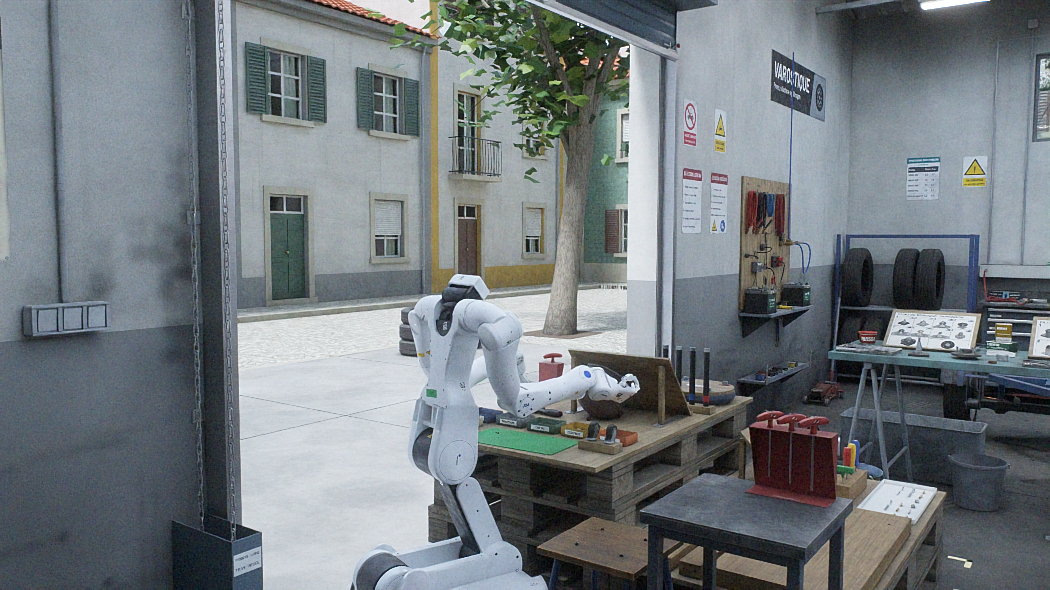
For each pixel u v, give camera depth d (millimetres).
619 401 2895
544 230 25073
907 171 8099
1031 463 5289
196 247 2359
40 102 2071
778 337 6776
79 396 2183
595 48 11512
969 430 4991
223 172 2388
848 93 8264
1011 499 4559
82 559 2209
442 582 2505
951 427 5049
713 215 5600
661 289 4977
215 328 2432
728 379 5965
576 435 2929
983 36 7650
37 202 2076
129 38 2249
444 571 2507
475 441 2542
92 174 2185
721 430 3533
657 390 3282
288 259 17504
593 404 3173
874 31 8205
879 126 8229
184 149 2397
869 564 2392
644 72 4906
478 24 12543
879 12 8295
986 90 7661
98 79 2186
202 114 2408
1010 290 7629
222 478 2455
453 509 2625
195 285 2356
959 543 3899
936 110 7918
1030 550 3814
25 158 2049
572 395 2684
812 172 7398
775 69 6469
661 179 4921
